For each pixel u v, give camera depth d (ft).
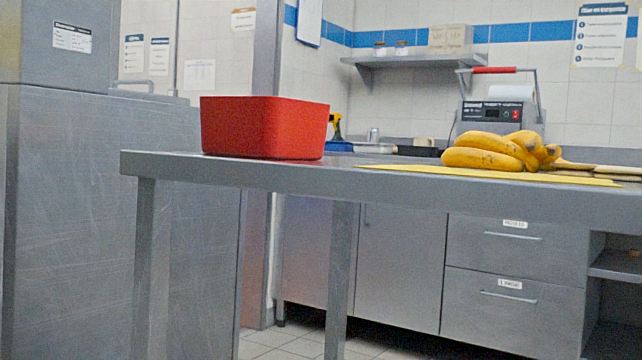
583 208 1.806
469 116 8.340
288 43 9.282
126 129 4.017
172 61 13.547
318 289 8.951
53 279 3.630
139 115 4.105
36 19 3.391
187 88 13.302
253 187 2.477
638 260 7.830
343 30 10.754
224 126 2.851
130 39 14.256
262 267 9.177
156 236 2.916
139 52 14.100
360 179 2.209
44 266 3.569
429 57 9.459
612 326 8.538
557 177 2.545
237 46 12.532
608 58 8.800
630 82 8.658
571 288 7.063
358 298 8.591
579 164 2.762
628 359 7.137
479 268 7.644
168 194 2.963
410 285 8.157
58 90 3.552
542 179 2.139
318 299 8.955
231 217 5.073
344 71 10.916
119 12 6.407
